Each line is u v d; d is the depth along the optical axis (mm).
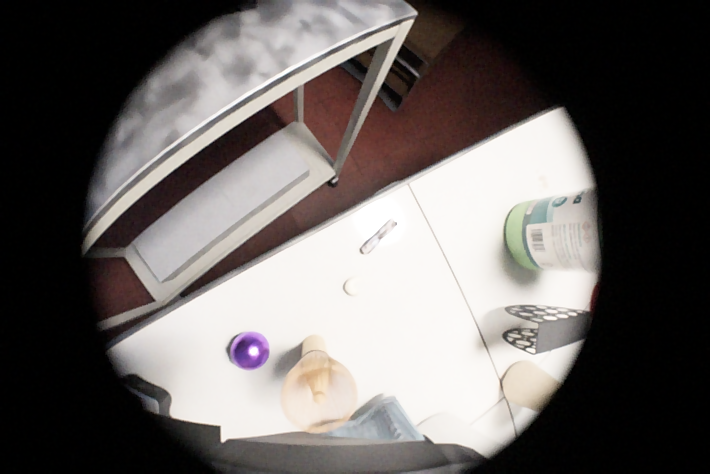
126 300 1041
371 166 1274
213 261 936
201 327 256
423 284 303
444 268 309
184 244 811
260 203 861
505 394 307
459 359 310
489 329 319
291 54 256
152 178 253
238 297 264
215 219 833
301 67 265
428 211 307
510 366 326
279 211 986
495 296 322
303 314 276
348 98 1263
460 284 312
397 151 1304
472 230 318
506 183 331
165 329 249
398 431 212
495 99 1441
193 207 820
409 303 299
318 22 263
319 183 1018
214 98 240
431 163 1336
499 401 323
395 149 1301
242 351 225
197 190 824
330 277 283
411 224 302
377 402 289
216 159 1138
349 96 1264
